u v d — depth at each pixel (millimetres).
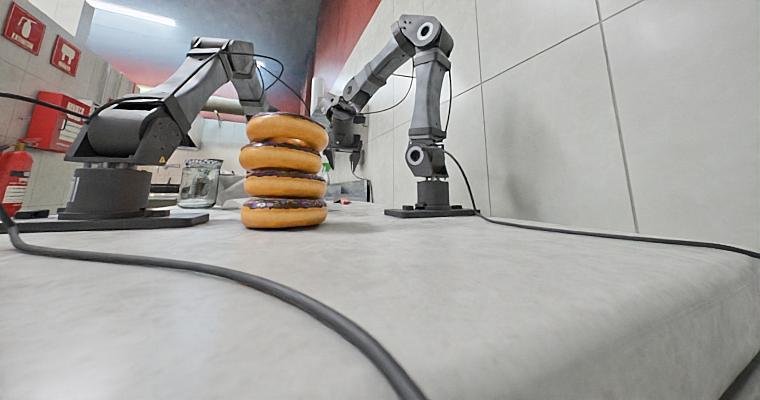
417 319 79
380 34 1306
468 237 228
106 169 259
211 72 420
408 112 953
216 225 289
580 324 82
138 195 281
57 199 1654
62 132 1517
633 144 345
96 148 282
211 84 418
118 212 260
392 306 88
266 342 66
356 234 238
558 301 94
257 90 627
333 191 1558
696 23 301
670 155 312
